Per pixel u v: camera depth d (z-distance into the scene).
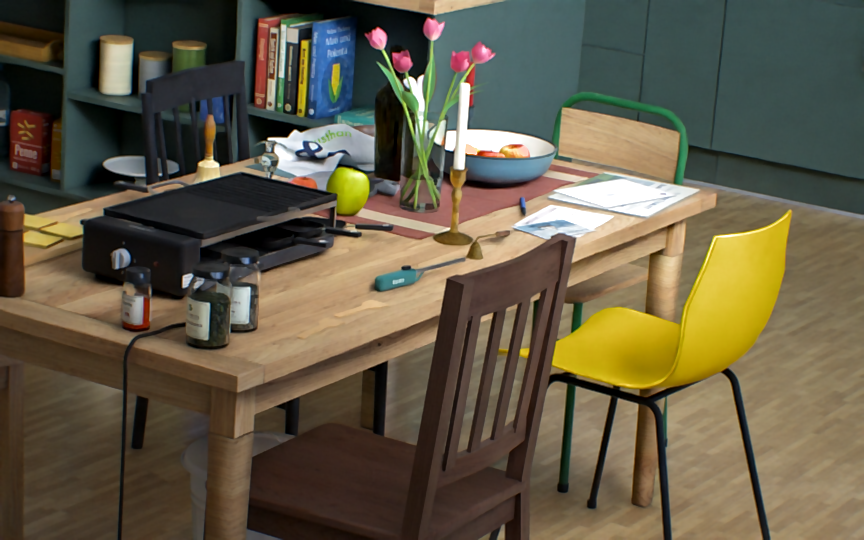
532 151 5.515
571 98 6.003
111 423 5.917
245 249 4.236
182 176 5.684
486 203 5.231
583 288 5.698
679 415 6.287
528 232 5.016
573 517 5.539
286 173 5.362
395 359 6.565
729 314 4.977
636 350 5.276
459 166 4.873
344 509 4.240
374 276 4.627
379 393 5.833
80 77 7.519
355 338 4.290
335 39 7.039
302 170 5.369
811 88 8.415
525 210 5.169
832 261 7.890
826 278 7.683
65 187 7.567
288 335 4.230
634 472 5.622
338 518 4.201
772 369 6.724
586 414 6.241
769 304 5.154
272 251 4.593
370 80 7.192
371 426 6.003
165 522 5.332
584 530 5.467
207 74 5.739
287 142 5.445
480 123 7.038
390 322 4.381
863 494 5.822
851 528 5.600
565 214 5.187
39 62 7.534
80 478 5.549
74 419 5.925
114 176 7.764
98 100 7.422
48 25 7.817
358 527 4.181
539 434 6.067
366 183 5.029
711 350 4.982
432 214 5.108
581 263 5.111
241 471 4.145
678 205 5.345
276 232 4.682
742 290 4.984
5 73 7.956
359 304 4.441
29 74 7.901
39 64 7.521
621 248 5.259
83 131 7.586
